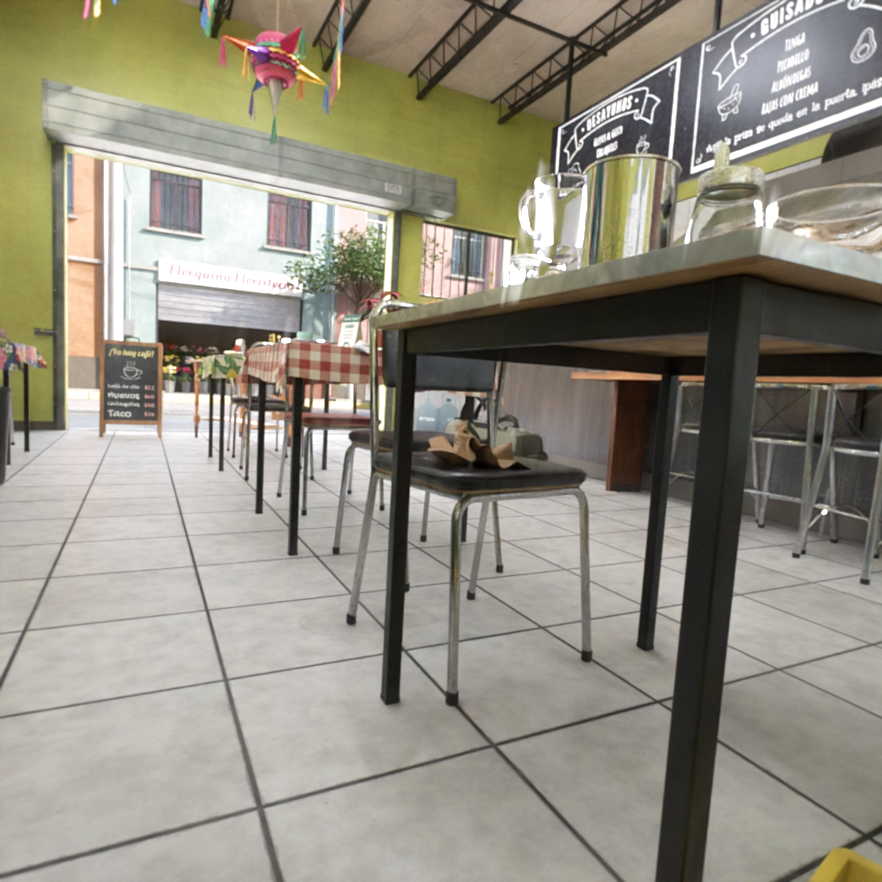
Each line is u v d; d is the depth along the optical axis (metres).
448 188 6.949
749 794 0.948
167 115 5.567
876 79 3.278
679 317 0.532
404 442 1.105
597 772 0.982
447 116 7.275
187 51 5.937
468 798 0.902
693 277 0.499
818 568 2.318
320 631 1.473
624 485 3.979
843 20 3.435
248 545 2.191
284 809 0.857
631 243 0.606
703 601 0.501
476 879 0.753
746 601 1.880
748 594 1.951
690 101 4.394
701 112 4.307
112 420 5.435
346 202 6.775
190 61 5.958
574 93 7.206
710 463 0.496
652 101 4.723
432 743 1.036
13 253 5.482
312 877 0.742
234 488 3.289
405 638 1.461
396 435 1.109
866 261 0.473
